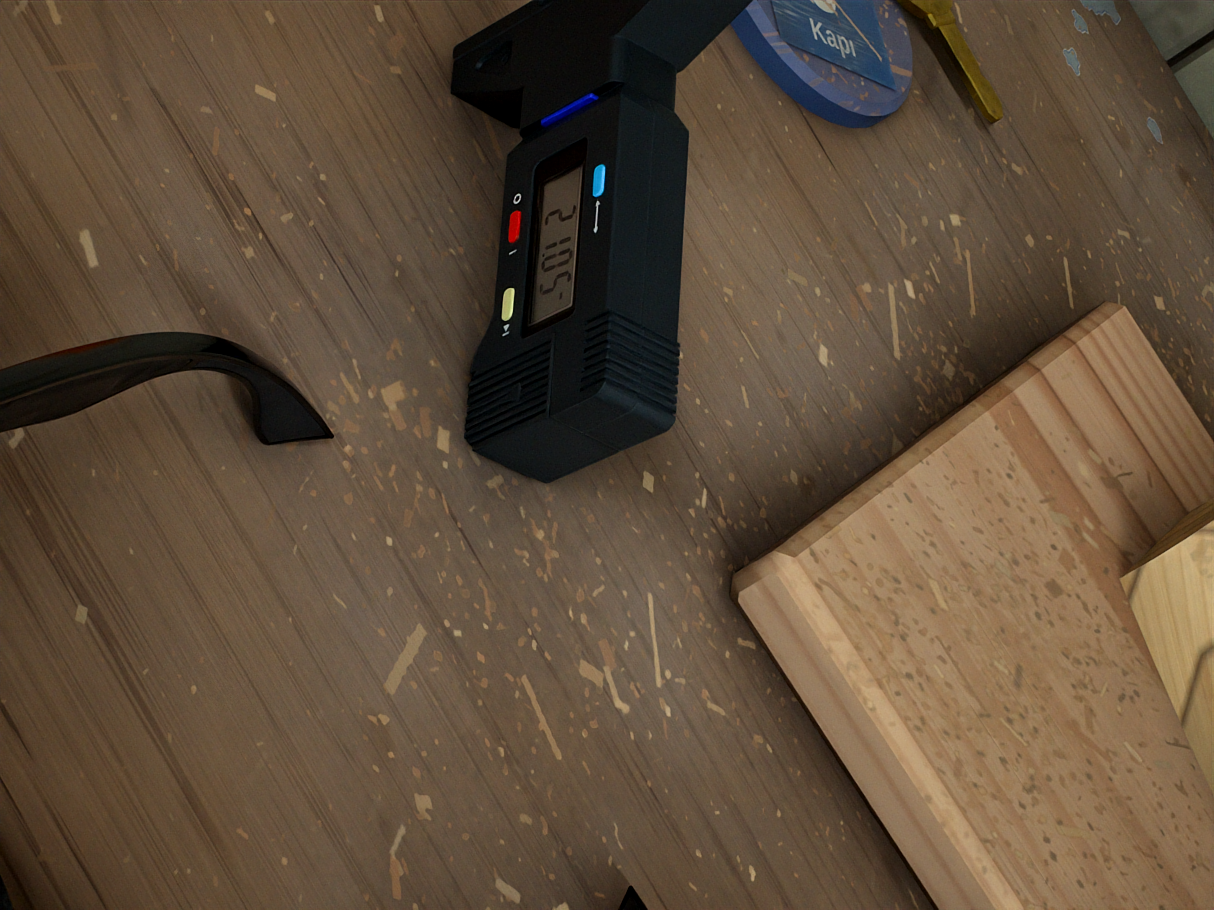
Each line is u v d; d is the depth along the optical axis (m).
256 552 0.489
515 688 0.517
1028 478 0.627
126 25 0.525
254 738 0.471
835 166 0.663
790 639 0.562
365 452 0.518
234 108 0.535
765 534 0.585
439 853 0.487
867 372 0.635
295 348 0.517
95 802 0.444
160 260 0.504
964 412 0.626
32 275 0.483
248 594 0.484
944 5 0.707
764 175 0.642
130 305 0.495
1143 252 0.743
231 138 0.530
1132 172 0.758
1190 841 0.608
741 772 0.548
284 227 0.529
